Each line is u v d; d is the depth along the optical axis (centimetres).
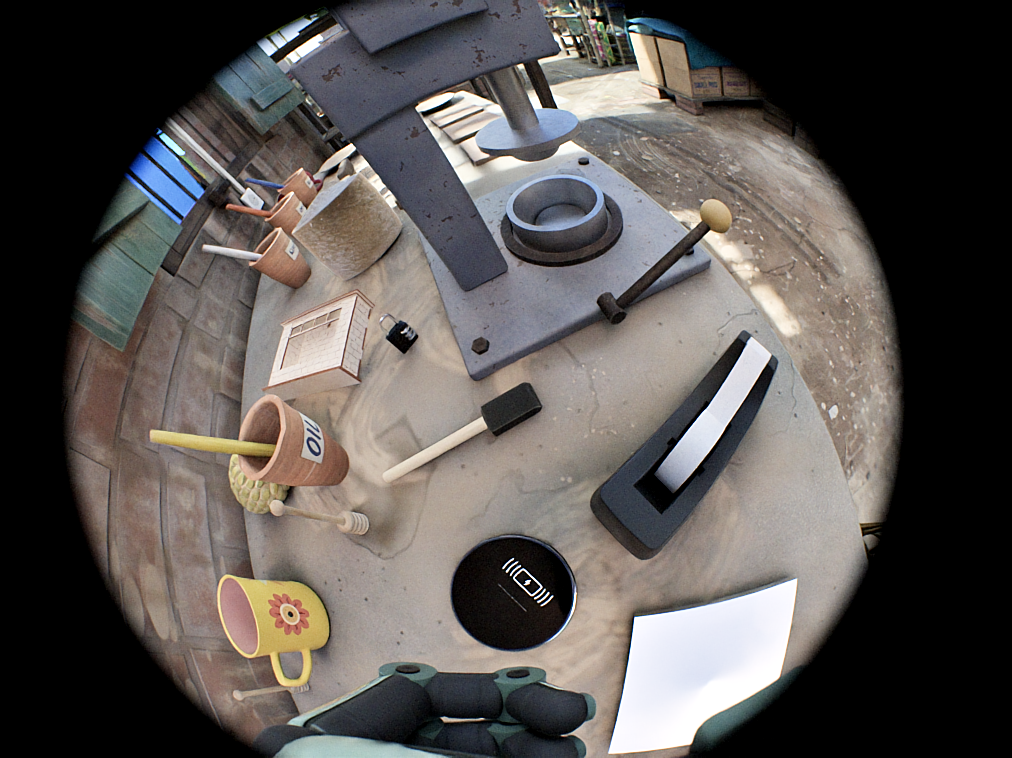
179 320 39.8
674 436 20.1
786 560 16.0
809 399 19.3
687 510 17.4
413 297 39.3
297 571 32.0
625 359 27.7
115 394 23.8
